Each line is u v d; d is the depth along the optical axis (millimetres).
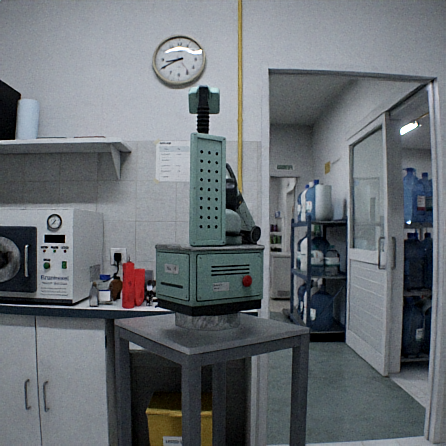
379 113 3792
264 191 2374
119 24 2410
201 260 1237
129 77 2399
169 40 2386
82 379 1807
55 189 2375
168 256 1316
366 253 4208
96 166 2380
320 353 4464
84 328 1815
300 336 1307
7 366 1808
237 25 2411
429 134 7480
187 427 1077
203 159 1251
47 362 1809
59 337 1813
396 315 3728
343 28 2412
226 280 1285
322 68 2398
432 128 2466
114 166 2380
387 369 3617
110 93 2396
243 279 1314
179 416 1876
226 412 2336
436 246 2426
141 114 2392
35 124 2238
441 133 2388
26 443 1796
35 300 1830
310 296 4947
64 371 1808
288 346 1276
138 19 2411
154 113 2392
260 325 1363
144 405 2336
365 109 4392
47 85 2397
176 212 2373
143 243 2366
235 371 2344
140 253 2365
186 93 2396
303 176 7101
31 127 2216
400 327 3725
